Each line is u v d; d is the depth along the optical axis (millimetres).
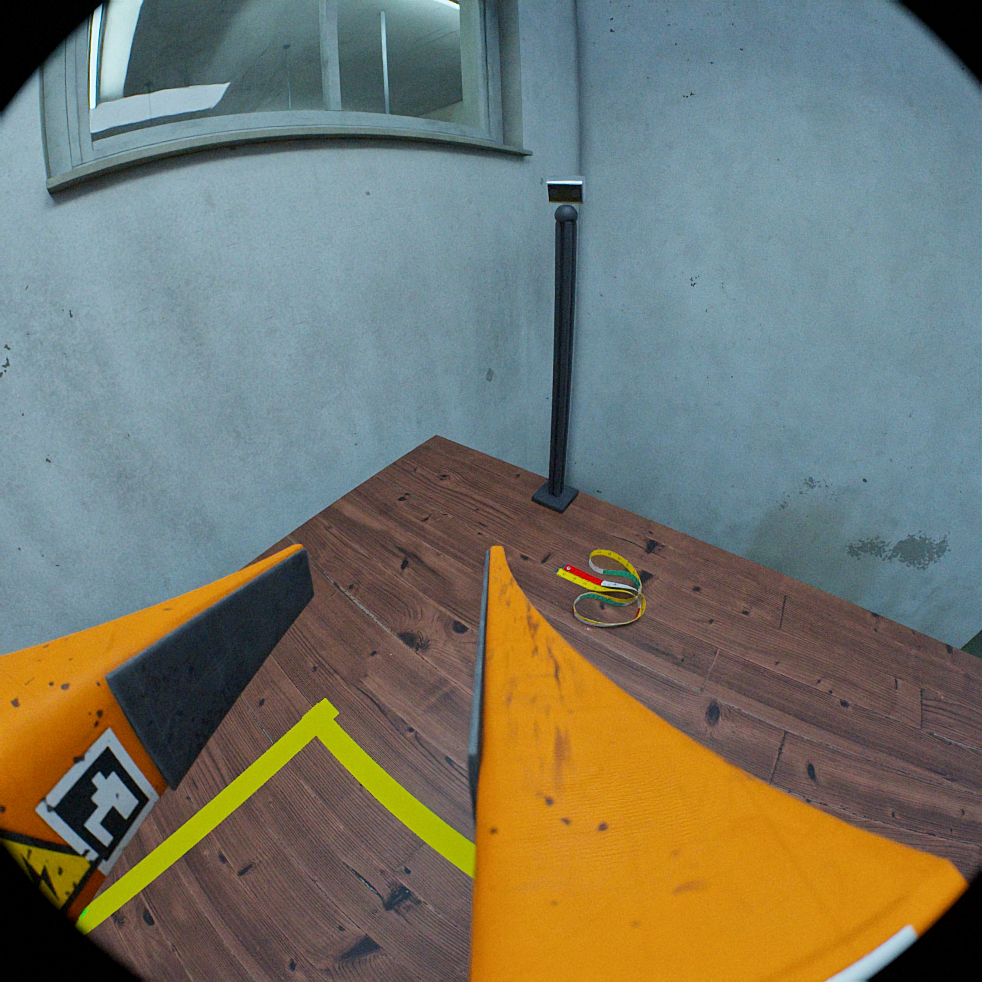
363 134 453
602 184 977
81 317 274
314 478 696
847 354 789
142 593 449
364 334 671
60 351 264
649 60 642
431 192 641
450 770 314
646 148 830
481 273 853
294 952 141
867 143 449
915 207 454
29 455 258
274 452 605
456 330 865
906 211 478
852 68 341
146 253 315
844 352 792
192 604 55
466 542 570
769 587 463
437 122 628
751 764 282
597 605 471
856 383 805
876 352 724
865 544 974
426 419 898
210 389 472
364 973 138
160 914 122
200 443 485
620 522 591
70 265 234
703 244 908
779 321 884
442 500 650
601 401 1440
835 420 899
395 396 794
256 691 367
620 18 583
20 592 260
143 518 432
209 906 153
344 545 569
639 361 1253
